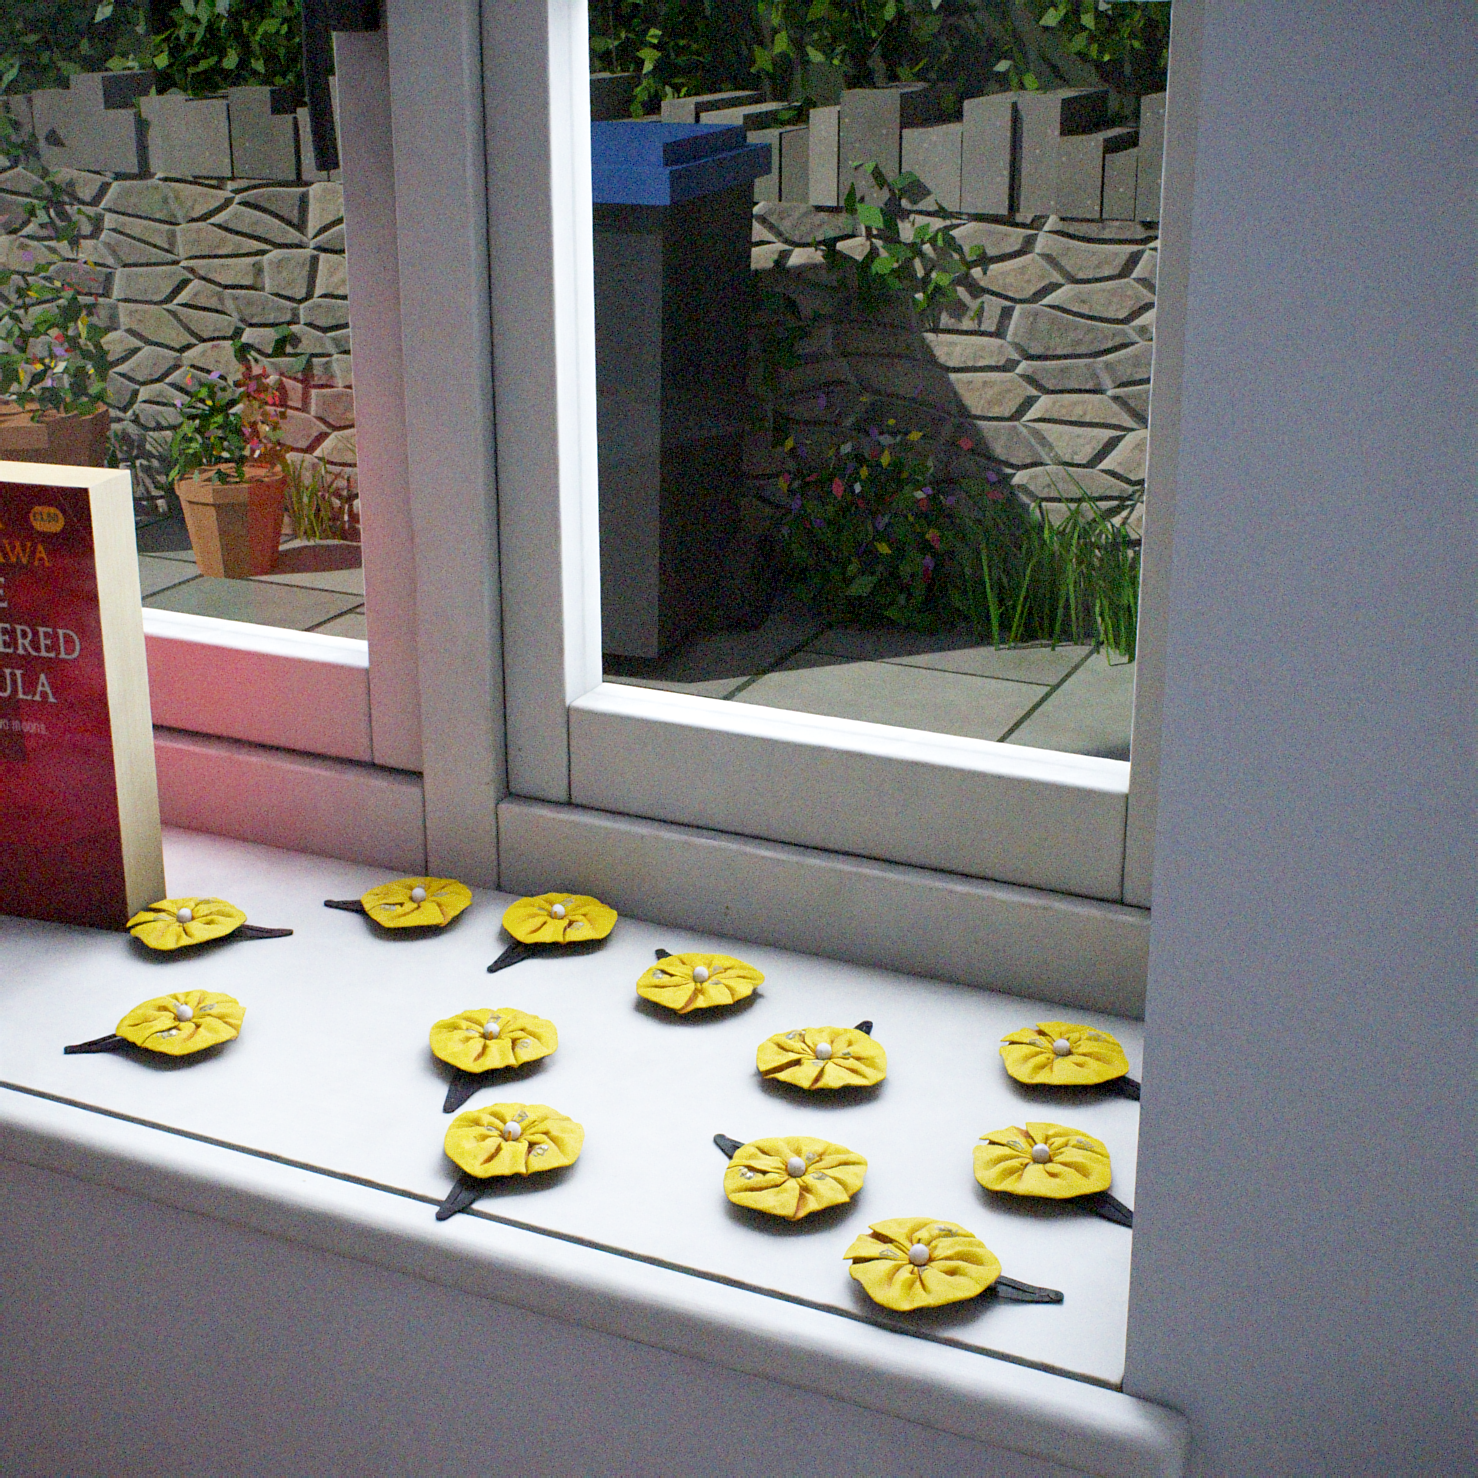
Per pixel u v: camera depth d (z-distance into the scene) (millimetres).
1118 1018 1136
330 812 1333
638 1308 908
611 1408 966
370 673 1307
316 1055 1102
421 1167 1000
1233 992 783
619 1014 1142
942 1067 1087
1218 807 767
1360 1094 773
